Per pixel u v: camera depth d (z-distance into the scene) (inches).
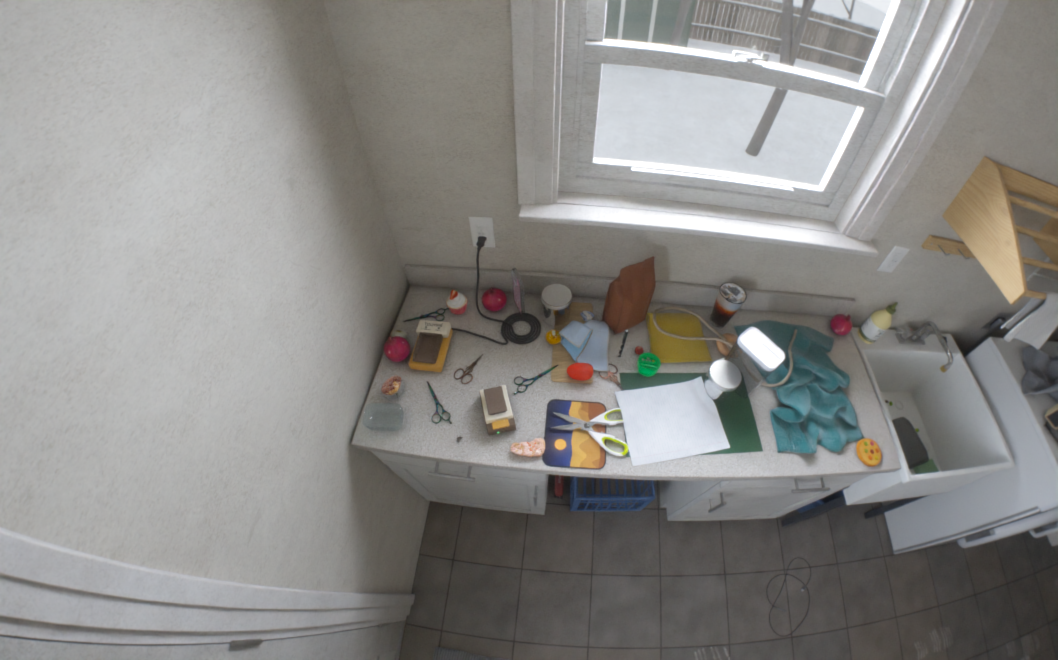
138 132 13.46
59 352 10.58
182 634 14.81
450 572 57.61
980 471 34.49
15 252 8.47
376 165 38.26
